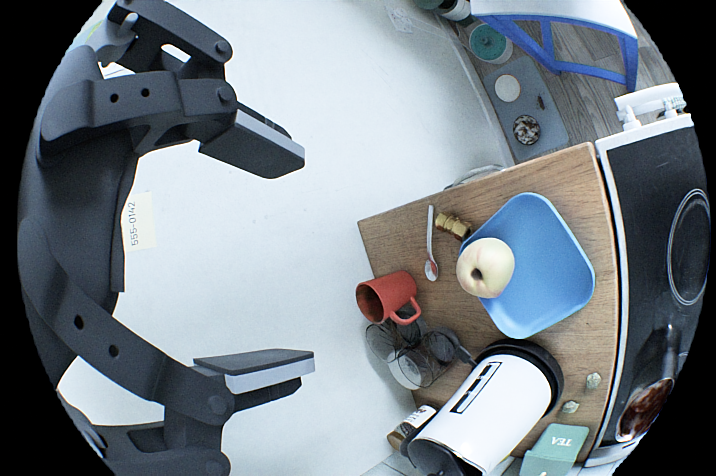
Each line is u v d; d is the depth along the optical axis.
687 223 0.144
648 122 0.583
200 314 0.441
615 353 0.260
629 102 0.264
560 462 0.240
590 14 0.253
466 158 0.962
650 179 0.194
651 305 0.208
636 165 0.208
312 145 0.625
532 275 0.357
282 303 0.532
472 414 0.298
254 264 0.514
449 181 0.878
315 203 0.607
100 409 0.253
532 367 0.341
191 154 0.471
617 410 0.234
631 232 0.232
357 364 0.596
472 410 0.305
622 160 0.224
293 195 0.582
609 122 0.754
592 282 0.281
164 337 0.392
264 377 0.072
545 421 0.359
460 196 0.428
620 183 0.234
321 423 0.520
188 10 0.469
